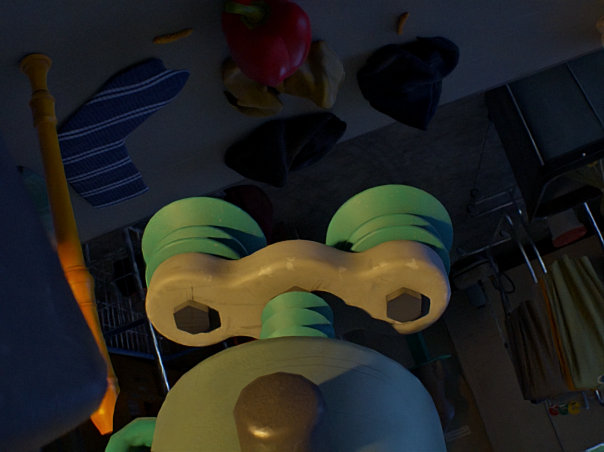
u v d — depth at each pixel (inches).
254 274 5.73
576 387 134.64
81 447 181.19
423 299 5.88
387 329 6.06
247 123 30.92
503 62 33.60
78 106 25.08
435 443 3.92
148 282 6.27
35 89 21.06
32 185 28.89
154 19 22.08
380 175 138.39
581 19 31.83
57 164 20.12
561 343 137.58
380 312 5.95
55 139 20.53
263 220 118.24
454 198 170.71
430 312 5.96
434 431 4.03
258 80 23.11
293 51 22.07
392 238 6.01
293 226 149.35
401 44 28.90
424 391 4.28
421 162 139.33
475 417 252.58
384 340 267.55
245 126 31.11
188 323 5.87
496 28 30.15
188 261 5.85
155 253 6.12
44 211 30.69
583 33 33.33
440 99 35.29
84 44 21.94
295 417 3.06
